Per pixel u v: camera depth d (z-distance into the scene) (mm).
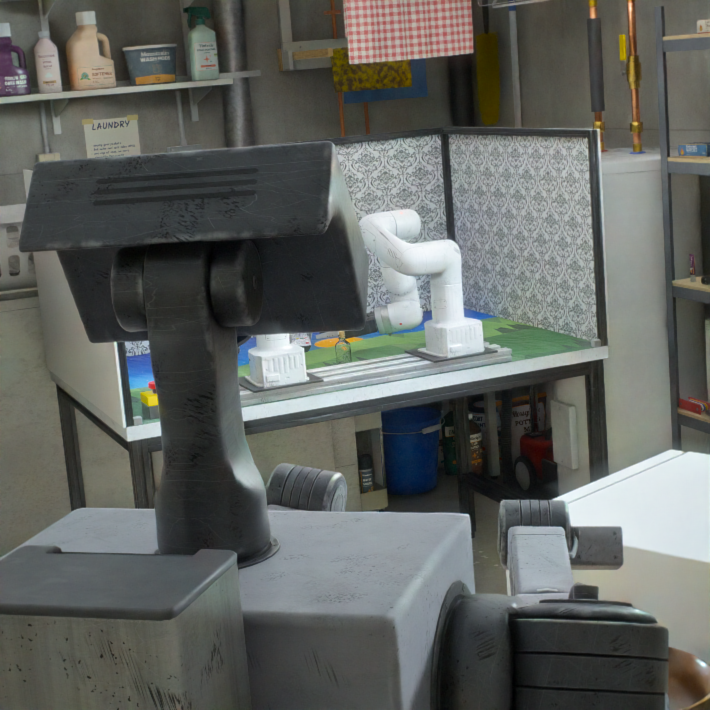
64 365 3924
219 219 865
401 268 3667
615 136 4832
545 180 4027
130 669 728
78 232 879
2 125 5042
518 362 3758
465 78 5591
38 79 4868
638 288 4151
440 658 884
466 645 877
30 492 4434
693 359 4258
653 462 2454
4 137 5051
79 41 4908
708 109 4350
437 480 5414
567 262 3983
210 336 875
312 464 4748
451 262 3695
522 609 899
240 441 929
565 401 4346
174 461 890
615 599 2092
